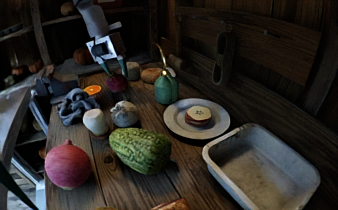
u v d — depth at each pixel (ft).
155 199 0.921
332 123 0.855
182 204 0.750
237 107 1.511
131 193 0.952
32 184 3.073
